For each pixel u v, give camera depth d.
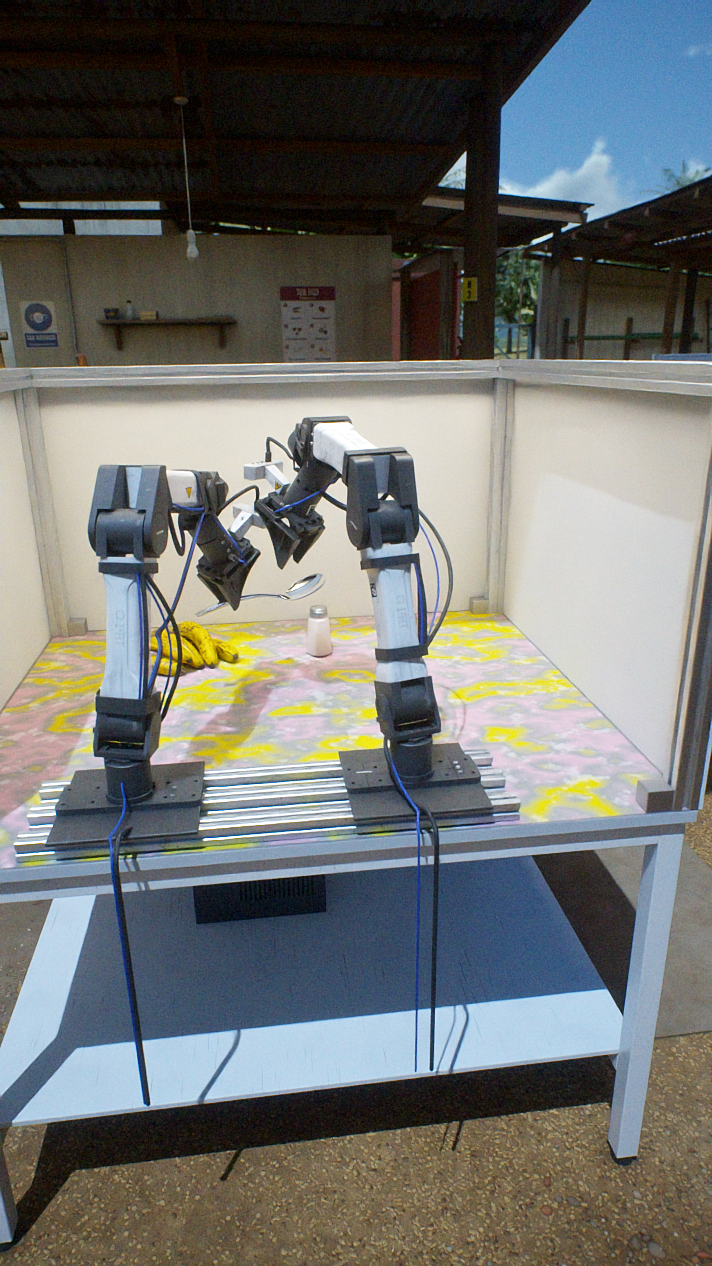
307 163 5.408
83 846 1.063
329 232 9.877
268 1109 1.516
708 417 1.070
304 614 2.004
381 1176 1.389
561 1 3.189
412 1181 1.380
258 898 1.667
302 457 1.308
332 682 1.618
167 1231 1.307
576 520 1.530
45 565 1.843
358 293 6.068
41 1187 1.380
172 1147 1.446
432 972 1.113
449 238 9.660
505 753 1.321
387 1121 1.488
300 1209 1.338
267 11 3.358
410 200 6.020
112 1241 1.294
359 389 1.839
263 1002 1.466
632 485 1.296
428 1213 1.328
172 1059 1.350
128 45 3.613
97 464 1.822
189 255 3.883
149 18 3.081
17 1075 1.325
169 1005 1.463
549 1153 1.424
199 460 1.847
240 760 1.312
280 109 4.456
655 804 1.140
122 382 1.733
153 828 1.062
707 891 2.098
